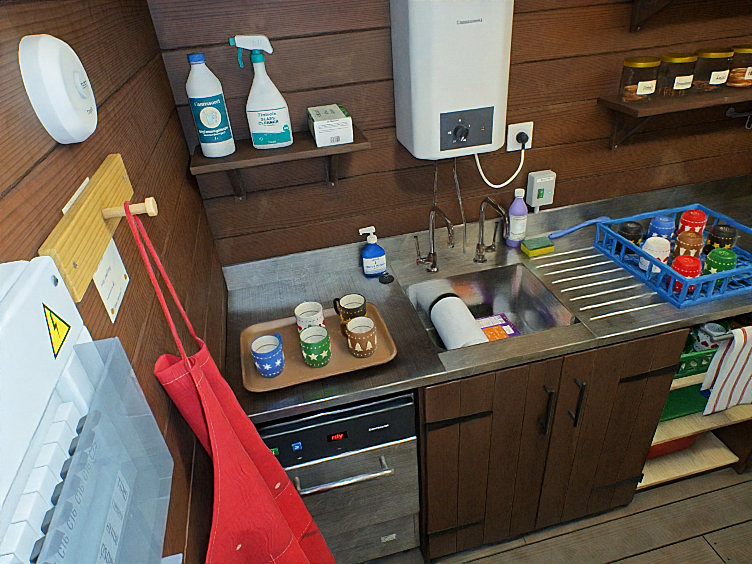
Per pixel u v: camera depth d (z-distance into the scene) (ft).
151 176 3.028
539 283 5.109
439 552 5.517
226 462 2.492
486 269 5.389
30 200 1.503
